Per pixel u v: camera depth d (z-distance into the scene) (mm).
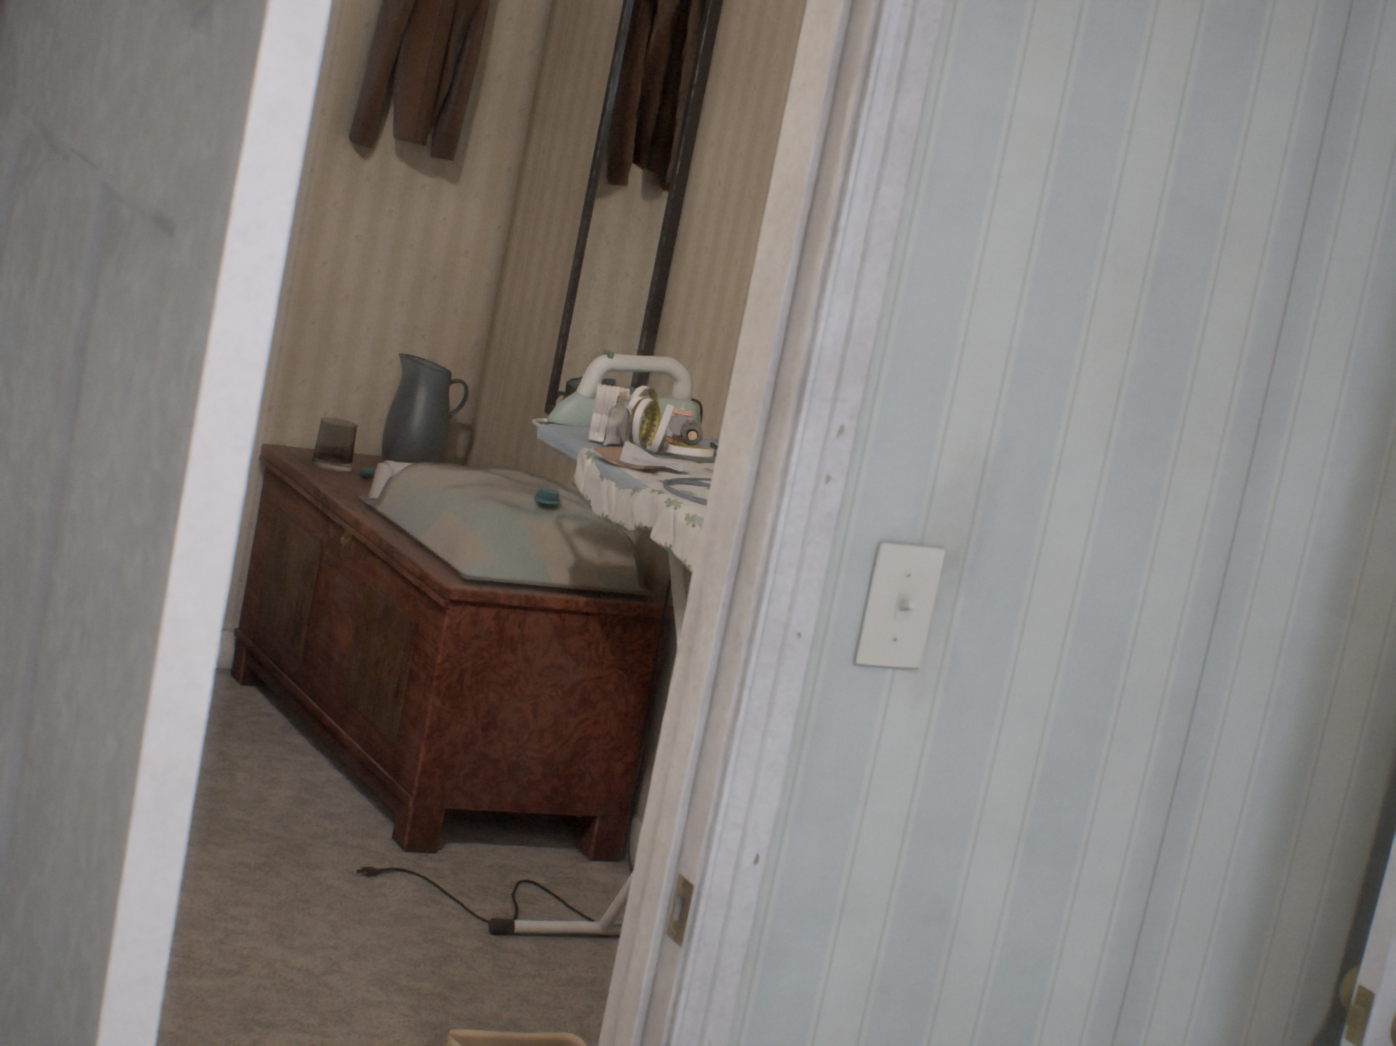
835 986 2912
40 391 2040
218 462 1687
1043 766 2950
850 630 2815
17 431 2115
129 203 1893
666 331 6116
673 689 2882
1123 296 2851
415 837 5816
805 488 2744
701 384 5964
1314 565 3033
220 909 5294
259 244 1664
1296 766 3090
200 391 1673
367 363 6781
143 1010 1751
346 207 6665
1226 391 2931
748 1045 2886
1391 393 3020
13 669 2033
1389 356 3007
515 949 5409
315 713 6265
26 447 2062
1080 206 2805
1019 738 2929
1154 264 2857
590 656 5879
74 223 2000
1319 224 2929
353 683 6098
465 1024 5004
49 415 2008
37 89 2155
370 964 5185
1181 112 2827
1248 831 3085
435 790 5809
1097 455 2884
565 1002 5199
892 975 2937
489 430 6841
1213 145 2852
